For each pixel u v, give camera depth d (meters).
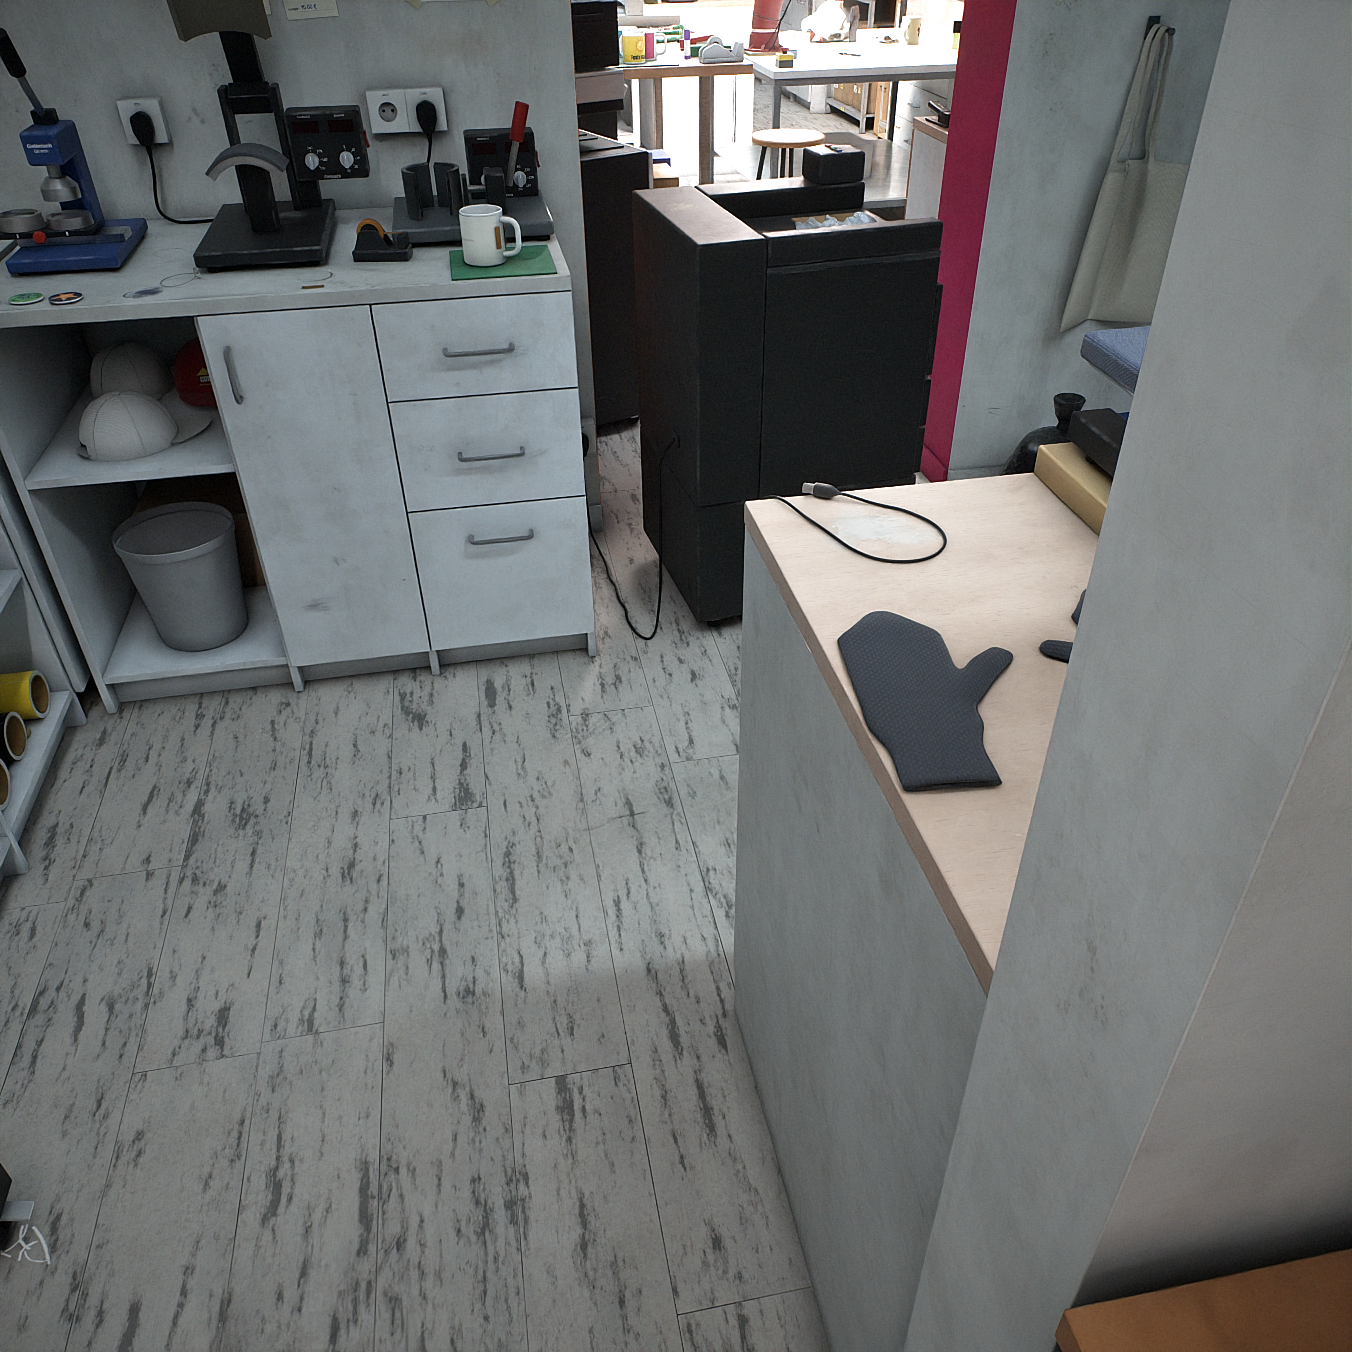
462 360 2.152
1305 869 0.429
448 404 2.197
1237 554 0.410
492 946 1.928
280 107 2.257
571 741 2.384
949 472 3.259
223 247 2.131
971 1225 0.777
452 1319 1.431
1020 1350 0.716
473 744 2.379
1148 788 0.487
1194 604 0.439
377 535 2.332
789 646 1.163
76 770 2.324
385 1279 1.472
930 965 0.853
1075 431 1.277
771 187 2.538
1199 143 0.403
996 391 3.146
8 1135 1.649
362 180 2.520
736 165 6.033
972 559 1.173
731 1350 1.397
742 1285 1.461
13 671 2.340
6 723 2.154
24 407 2.194
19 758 2.190
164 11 2.271
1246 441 0.397
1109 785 0.519
